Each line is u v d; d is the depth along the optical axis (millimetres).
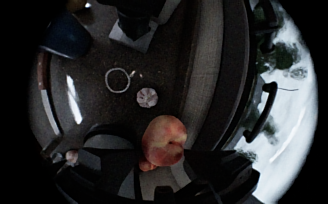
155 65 153
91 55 71
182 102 167
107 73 100
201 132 116
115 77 115
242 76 59
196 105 143
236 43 56
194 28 112
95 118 110
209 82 113
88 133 90
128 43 93
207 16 88
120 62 110
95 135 94
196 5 87
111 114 132
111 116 133
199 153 58
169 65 172
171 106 212
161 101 198
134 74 135
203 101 126
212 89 108
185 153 86
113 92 122
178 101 176
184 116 180
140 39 101
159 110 205
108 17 54
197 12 94
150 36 107
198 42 128
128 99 146
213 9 68
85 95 86
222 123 82
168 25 124
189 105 164
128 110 154
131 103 153
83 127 93
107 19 55
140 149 81
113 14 55
